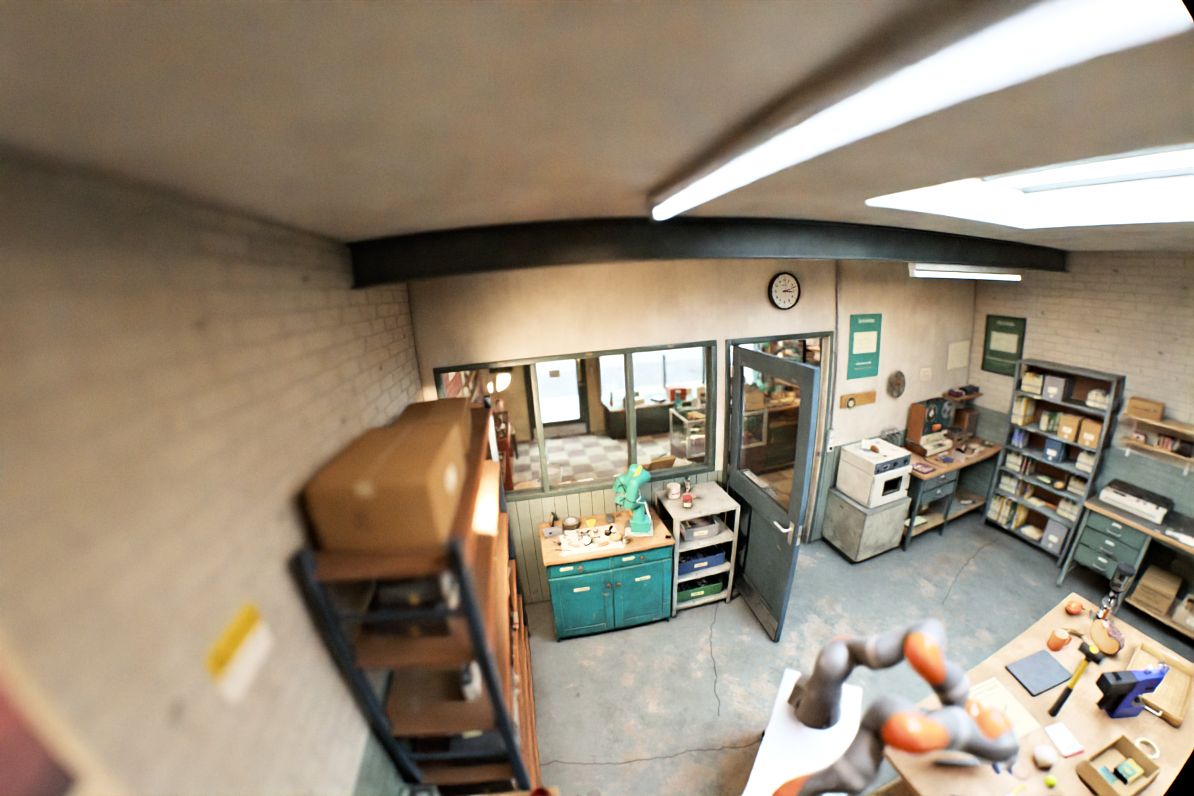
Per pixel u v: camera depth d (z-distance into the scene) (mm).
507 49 408
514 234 1702
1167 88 220
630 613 2795
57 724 241
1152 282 1586
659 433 7010
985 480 3322
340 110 485
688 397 7137
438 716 1161
